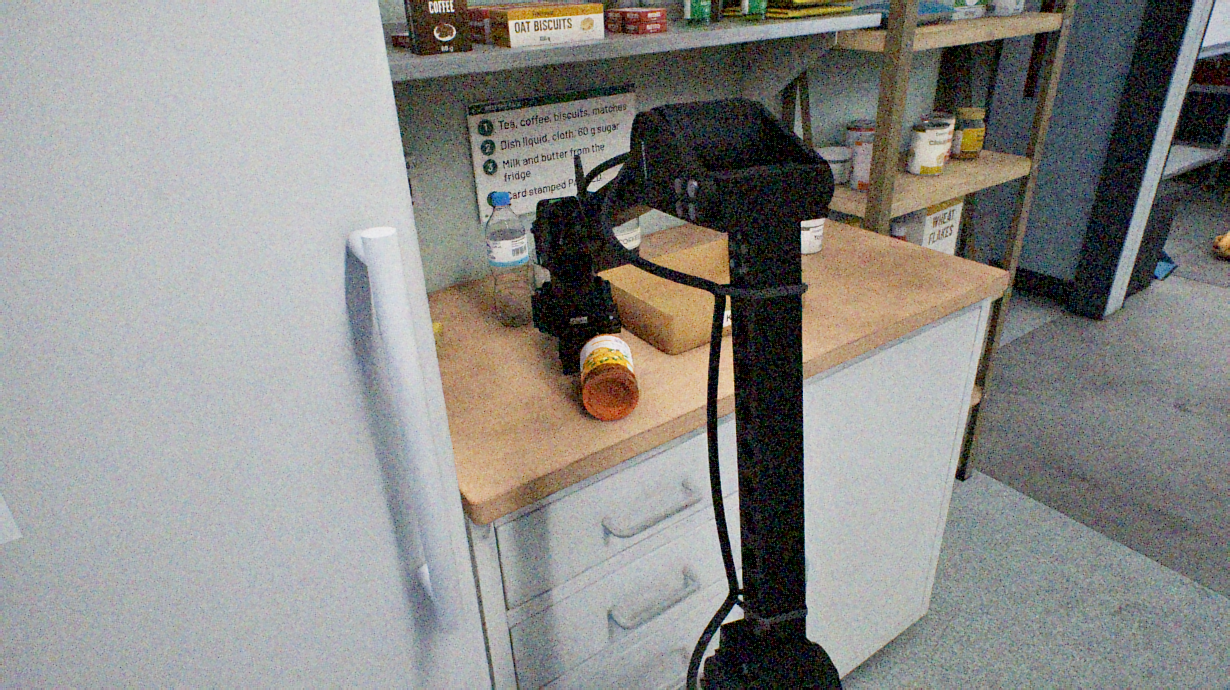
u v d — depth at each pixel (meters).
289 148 0.466
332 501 0.571
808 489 1.183
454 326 1.164
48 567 0.471
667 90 1.438
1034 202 3.269
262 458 0.527
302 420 0.534
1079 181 3.096
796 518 0.492
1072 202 3.141
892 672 1.627
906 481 1.373
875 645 1.554
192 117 0.431
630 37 1.069
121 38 0.400
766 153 0.489
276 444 0.529
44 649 0.487
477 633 0.712
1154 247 3.258
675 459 0.966
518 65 0.968
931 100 1.932
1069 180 3.126
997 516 2.063
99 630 0.503
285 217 0.479
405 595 0.644
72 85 0.395
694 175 0.425
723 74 1.504
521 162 1.303
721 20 1.307
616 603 1.000
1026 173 1.792
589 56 1.023
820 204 0.435
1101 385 2.658
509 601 0.880
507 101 1.248
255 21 0.432
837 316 1.148
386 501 0.599
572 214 0.830
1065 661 1.639
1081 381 2.687
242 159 0.453
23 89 0.384
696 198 0.427
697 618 1.128
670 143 0.451
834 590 1.358
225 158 0.448
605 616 0.996
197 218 0.450
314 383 0.529
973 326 1.311
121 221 0.429
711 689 0.561
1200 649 1.656
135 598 0.510
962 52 1.873
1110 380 2.687
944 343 1.273
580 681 1.014
